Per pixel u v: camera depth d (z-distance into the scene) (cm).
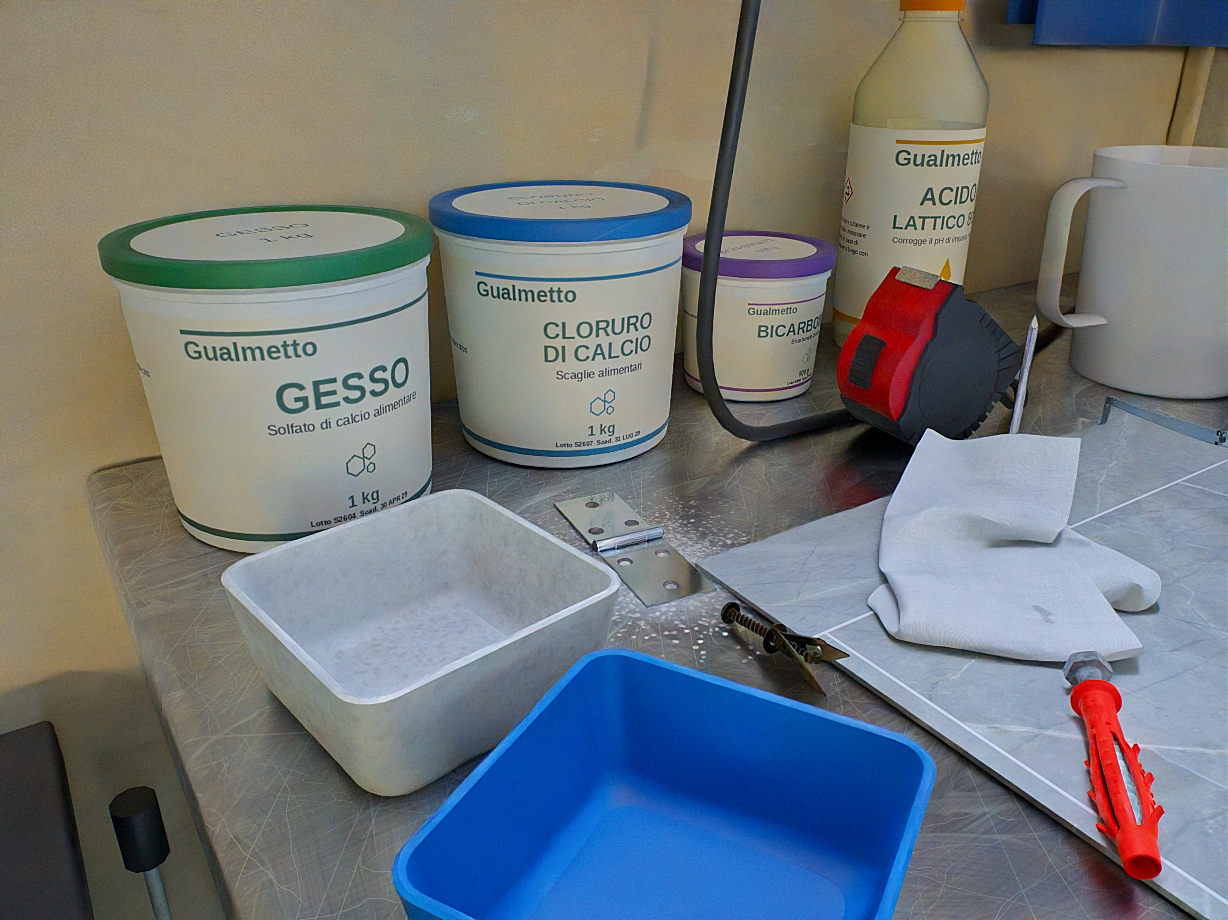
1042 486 43.7
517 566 35.5
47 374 47.5
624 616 37.4
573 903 24.7
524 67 55.7
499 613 36.5
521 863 24.9
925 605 35.3
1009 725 31.2
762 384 58.2
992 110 79.3
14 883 39.3
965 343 50.1
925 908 25.0
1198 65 90.7
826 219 73.1
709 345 48.4
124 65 44.9
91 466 50.1
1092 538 42.8
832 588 38.8
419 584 37.1
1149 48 88.2
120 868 59.1
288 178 50.6
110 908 59.6
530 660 29.2
